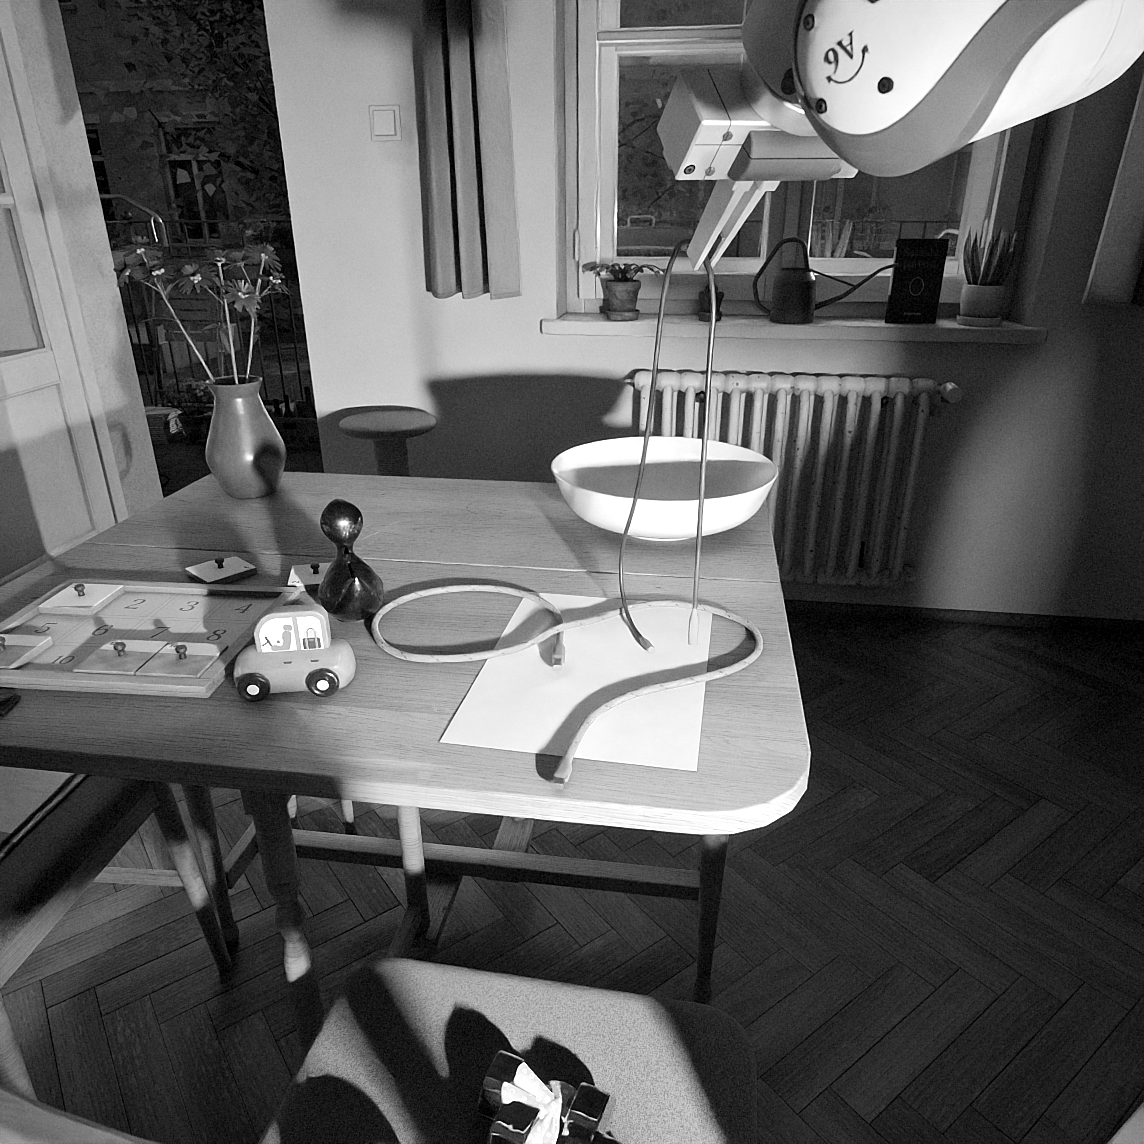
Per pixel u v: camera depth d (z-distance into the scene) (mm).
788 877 1587
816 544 2351
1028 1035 1271
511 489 1299
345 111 2215
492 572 1007
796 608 2580
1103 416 2244
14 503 2483
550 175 2205
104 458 2898
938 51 309
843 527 2472
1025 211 2218
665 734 699
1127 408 2228
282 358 6601
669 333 2279
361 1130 683
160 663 783
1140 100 1841
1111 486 2314
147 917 1486
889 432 2268
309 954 900
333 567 874
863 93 332
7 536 2462
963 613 2513
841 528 2474
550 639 851
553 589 962
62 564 1033
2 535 2444
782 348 2295
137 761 672
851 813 1735
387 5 2102
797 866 1597
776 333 2239
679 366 2354
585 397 2429
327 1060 743
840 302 2375
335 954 1412
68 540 2715
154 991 1347
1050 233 2091
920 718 2055
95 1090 1195
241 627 867
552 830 1691
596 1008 790
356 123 2223
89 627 868
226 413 1207
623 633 863
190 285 1064
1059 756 1912
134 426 3094
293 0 2128
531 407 2464
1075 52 342
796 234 2272
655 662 808
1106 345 2174
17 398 2477
